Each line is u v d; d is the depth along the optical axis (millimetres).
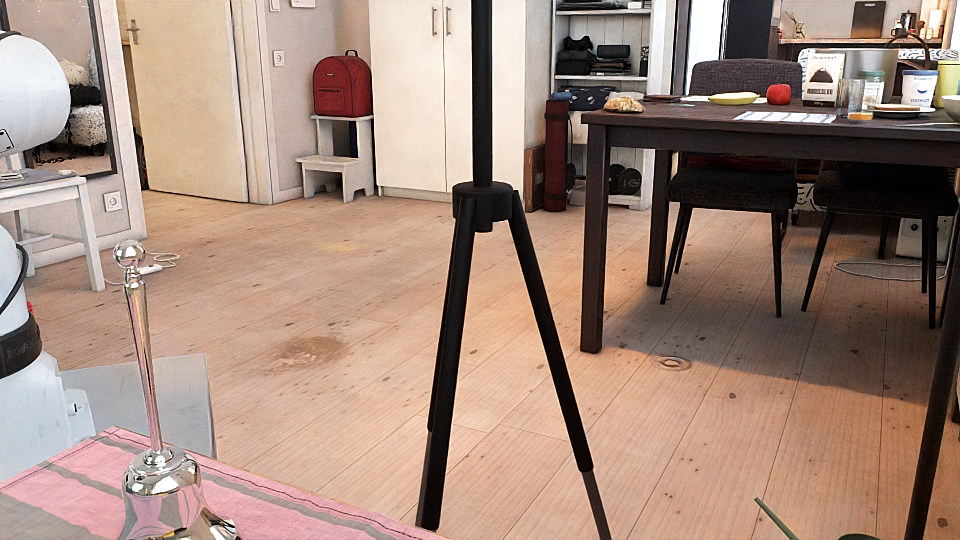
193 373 899
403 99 4557
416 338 2551
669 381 2224
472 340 2532
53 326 2675
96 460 423
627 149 4572
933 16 6747
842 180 2730
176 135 4786
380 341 2528
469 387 2192
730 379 2235
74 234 3505
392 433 1940
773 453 1838
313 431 1952
